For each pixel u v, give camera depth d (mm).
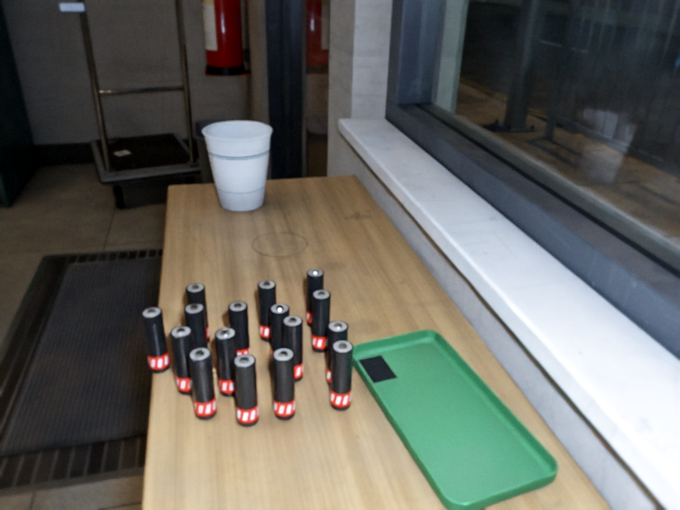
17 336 1597
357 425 368
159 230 2238
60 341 1572
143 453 1234
